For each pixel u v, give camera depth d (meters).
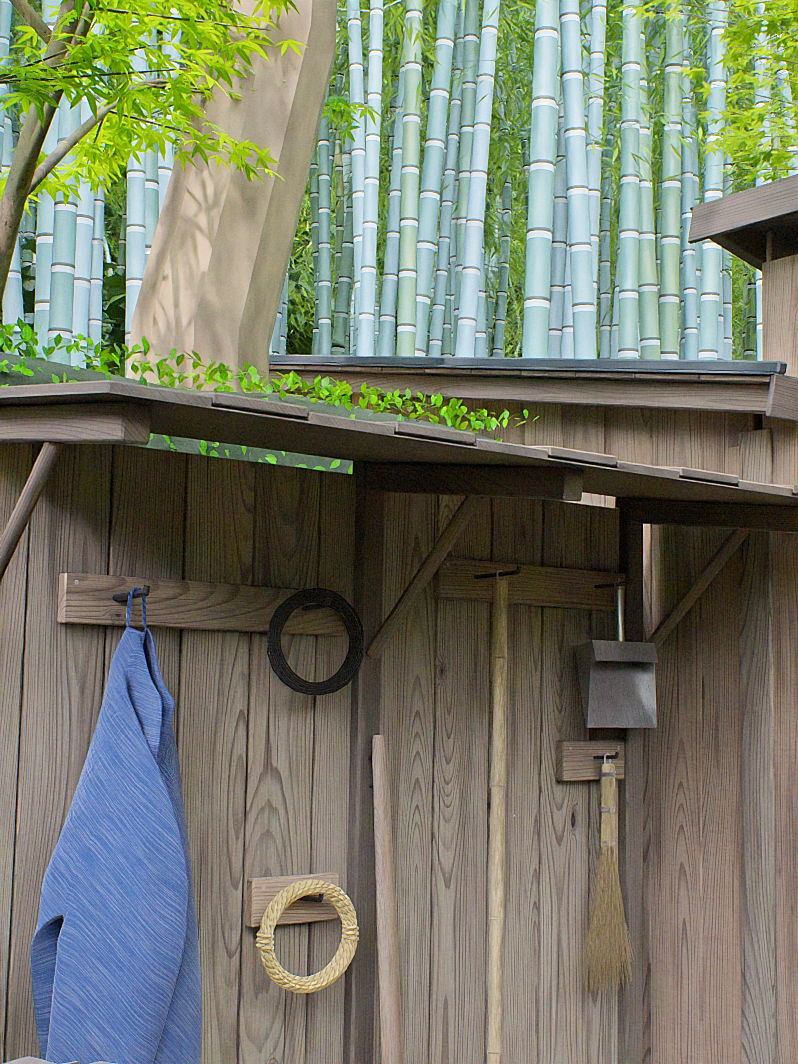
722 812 3.080
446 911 2.834
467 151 10.902
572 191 8.921
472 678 2.914
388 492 2.816
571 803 3.055
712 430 3.179
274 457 2.847
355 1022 2.657
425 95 14.187
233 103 3.317
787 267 3.058
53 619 2.380
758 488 2.550
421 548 2.856
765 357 3.084
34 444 2.384
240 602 2.570
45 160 2.894
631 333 9.497
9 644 2.332
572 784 3.061
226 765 2.559
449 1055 2.816
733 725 3.075
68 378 2.681
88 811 2.278
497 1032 2.750
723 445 3.152
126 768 2.293
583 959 2.971
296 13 3.343
